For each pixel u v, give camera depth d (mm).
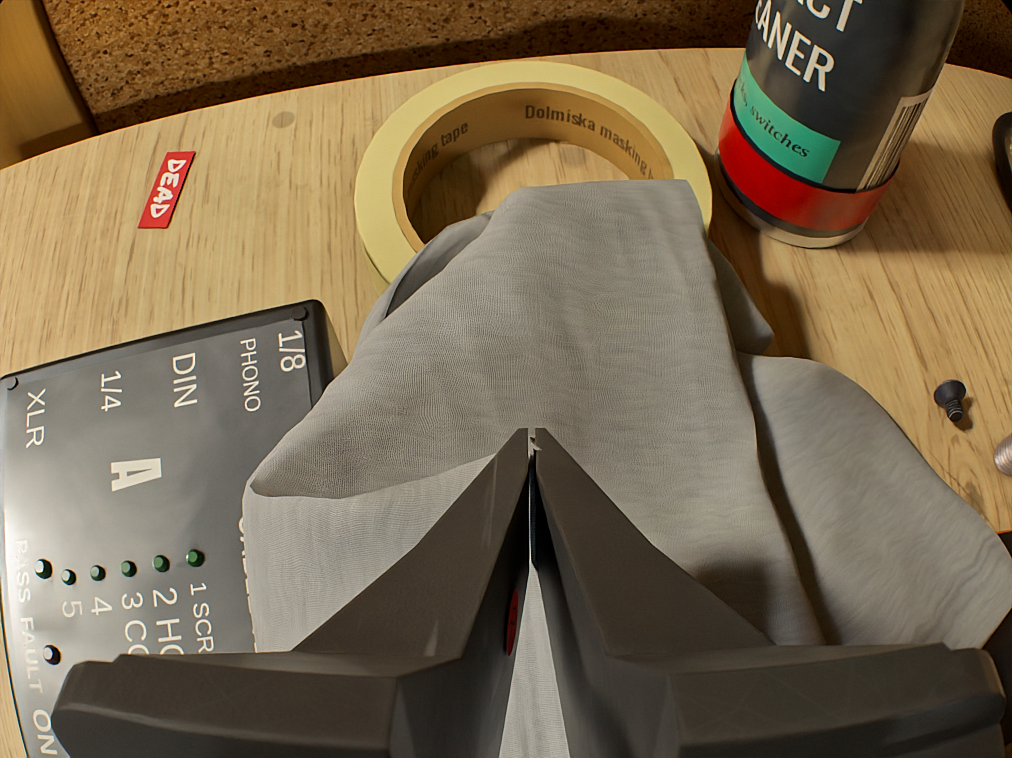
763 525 170
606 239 183
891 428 208
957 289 239
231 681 51
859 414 202
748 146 224
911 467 203
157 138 270
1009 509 207
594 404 179
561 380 175
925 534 192
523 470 110
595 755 81
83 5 254
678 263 186
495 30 319
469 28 316
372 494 132
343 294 240
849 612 172
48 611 155
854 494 189
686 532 179
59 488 168
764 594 166
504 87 242
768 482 185
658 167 231
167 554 162
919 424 219
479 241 177
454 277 172
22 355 234
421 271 198
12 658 150
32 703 146
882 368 227
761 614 165
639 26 325
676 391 183
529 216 178
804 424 190
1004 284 240
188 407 176
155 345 183
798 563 177
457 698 71
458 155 259
